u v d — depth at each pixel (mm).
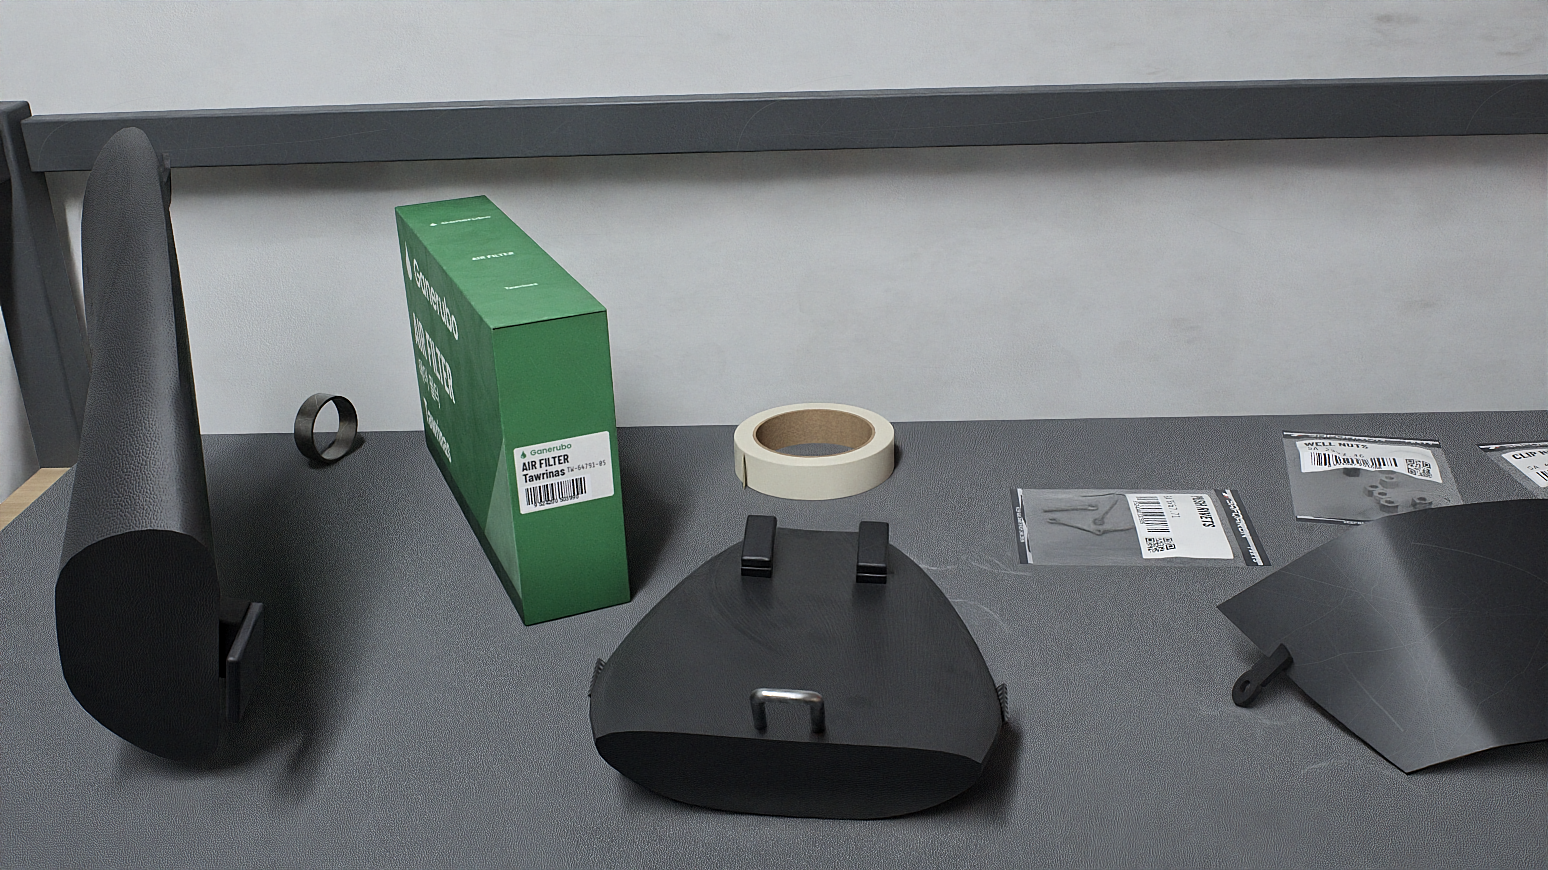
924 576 789
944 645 704
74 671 637
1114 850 616
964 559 855
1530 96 931
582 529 792
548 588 796
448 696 740
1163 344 1045
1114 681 733
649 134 958
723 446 1014
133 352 620
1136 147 991
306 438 987
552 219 1023
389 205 1022
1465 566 680
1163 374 1054
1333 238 1011
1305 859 607
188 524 590
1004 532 884
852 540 834
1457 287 1022
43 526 933
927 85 979
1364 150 987
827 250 1026
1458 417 1019
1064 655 757
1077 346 1047
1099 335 1044
